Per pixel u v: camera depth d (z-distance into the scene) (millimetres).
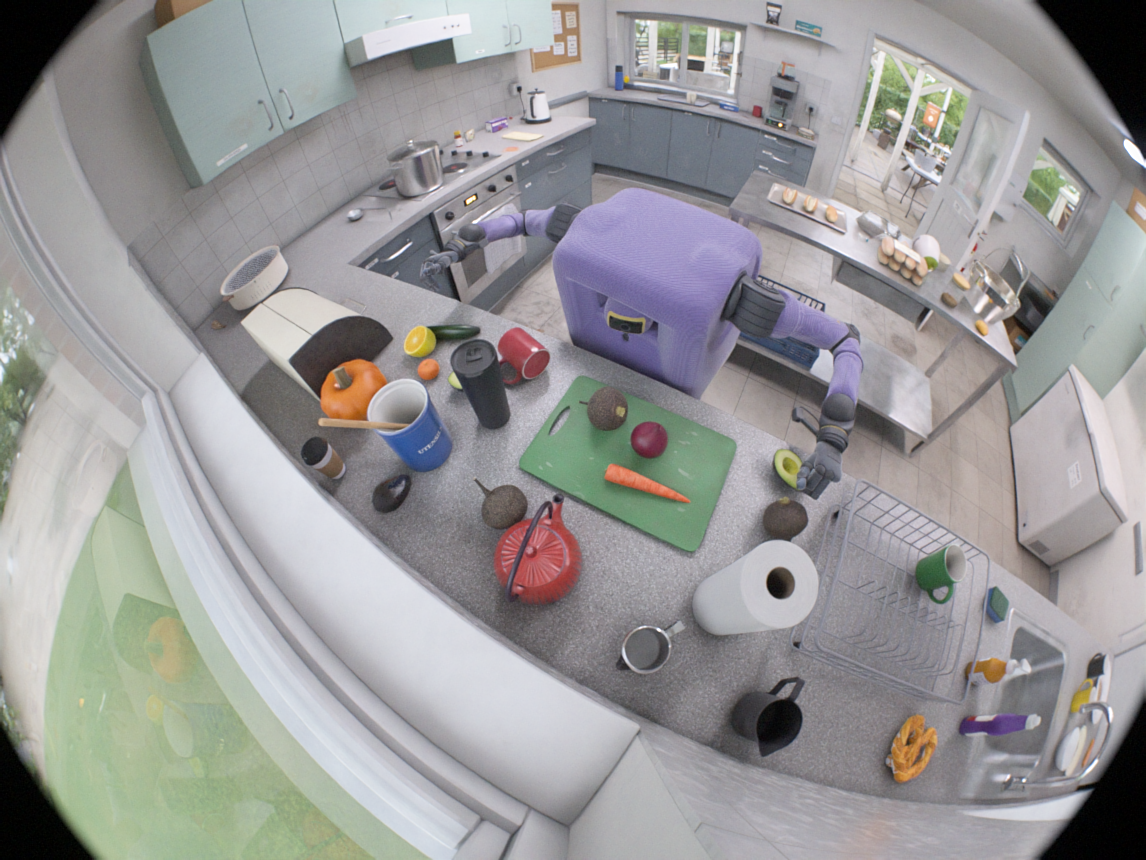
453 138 1905
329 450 701
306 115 922
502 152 1718
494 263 1990
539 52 1945
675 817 159
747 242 716
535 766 352
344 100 1009
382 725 336
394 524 704
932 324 2216
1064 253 1048
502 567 569
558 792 332
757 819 156
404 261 1514
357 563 495
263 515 536
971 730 315
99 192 456
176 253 928
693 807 156
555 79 2260
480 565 659
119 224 618
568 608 614
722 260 684
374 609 460
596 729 376
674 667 549
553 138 1835
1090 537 683
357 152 1456
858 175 3959
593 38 2242
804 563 409
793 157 2239
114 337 514
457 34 1073
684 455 740
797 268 2518
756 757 446
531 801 326
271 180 1160
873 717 437
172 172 726
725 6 1636
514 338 830
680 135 2625
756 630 423
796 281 2429
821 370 1736
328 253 1296
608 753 358
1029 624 407
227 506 545
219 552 422
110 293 458
